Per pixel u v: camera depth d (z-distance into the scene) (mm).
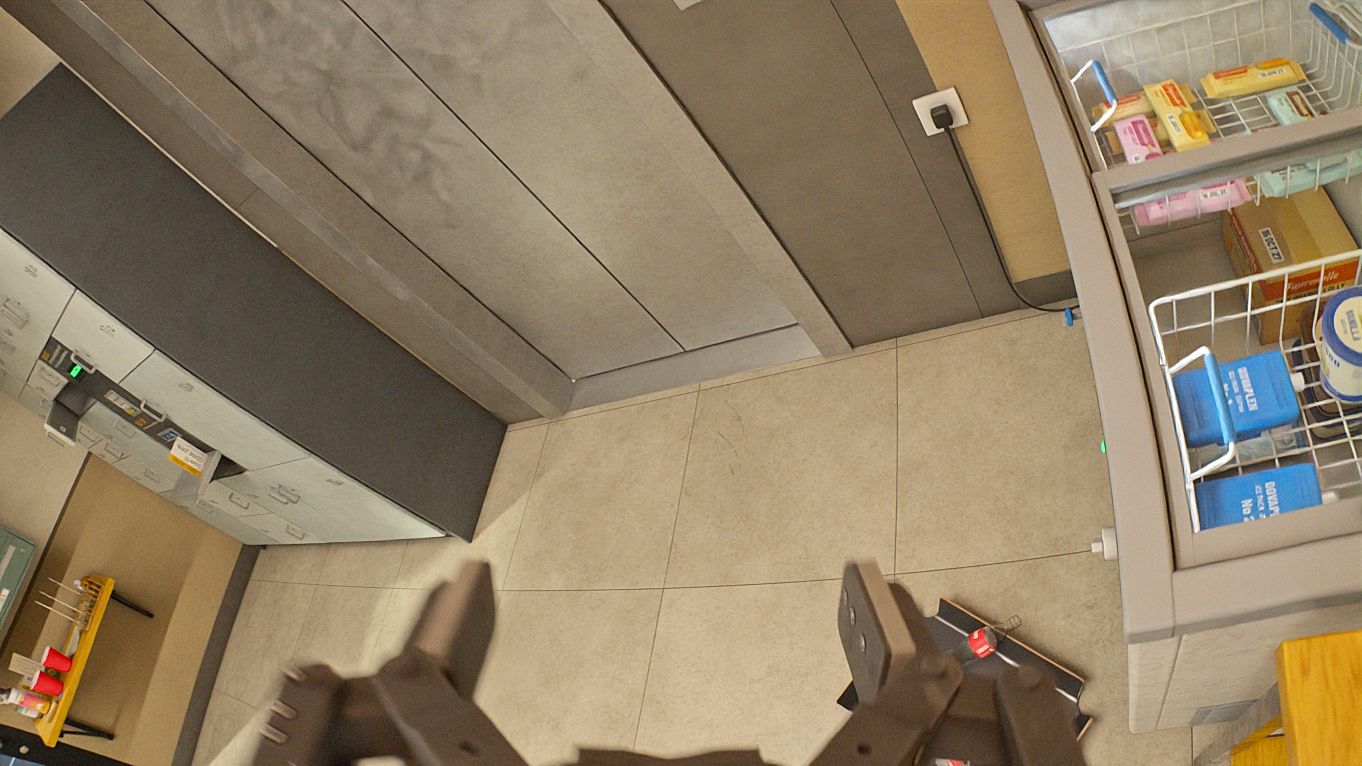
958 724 119
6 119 1234
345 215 1811
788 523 1674
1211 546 441
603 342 2254
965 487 1463
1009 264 1509
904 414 1657
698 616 1666
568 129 1578
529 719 1758
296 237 1852
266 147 1625
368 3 1344
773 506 1726
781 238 1581
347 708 118
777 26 1155
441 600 147
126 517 2683
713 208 1526
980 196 1373
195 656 2798
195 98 1457
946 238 1487
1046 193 1326
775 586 1597
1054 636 1177
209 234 1723
